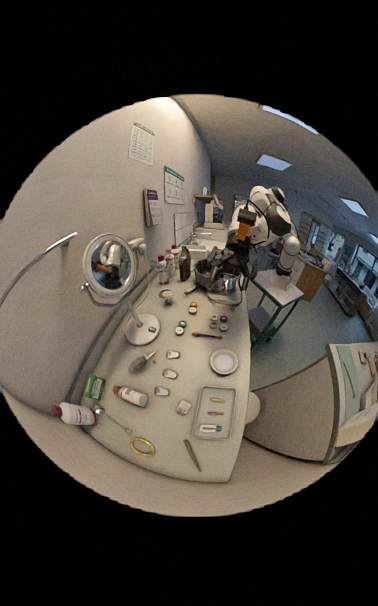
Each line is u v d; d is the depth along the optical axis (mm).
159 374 328
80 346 256
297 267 1565
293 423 204
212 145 661
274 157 538
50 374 113
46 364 110
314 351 1019
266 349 1146
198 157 728
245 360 362
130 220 382
